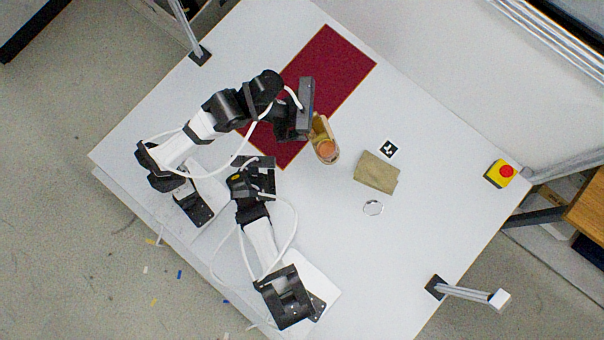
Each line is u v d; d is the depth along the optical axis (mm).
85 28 2517
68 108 2421
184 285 2231
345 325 1386
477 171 1484
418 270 1420
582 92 1035
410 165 1489
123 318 2200
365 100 1536
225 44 1579
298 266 1410
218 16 2243
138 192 1473
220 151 1500
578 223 1495
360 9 1423
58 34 2510
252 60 1567
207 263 1426
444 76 1387
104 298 2220
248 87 936
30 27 2449
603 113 1042
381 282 1412
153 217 1358
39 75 2460
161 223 1412
